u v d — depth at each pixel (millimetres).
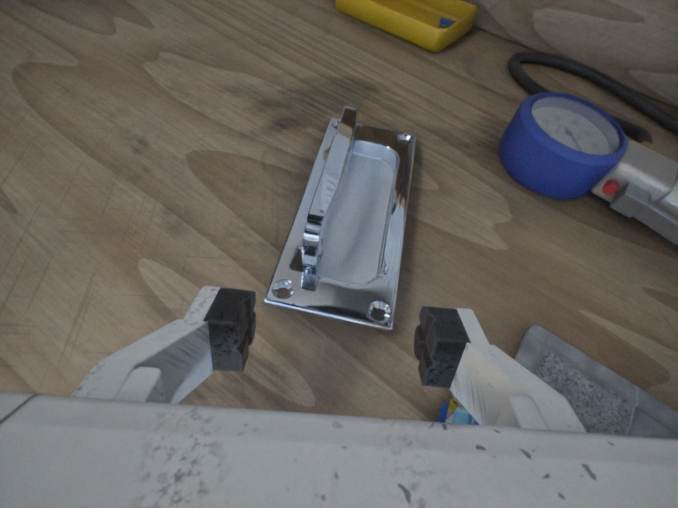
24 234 190
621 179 229
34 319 166
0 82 260
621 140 237
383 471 54
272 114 272
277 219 214
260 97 283
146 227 201
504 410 80
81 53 292
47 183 212
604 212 249
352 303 171
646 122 324
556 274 213
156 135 245
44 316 167
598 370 176
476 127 291
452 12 396
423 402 163
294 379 162
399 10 400
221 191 223
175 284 183
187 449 54
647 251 232
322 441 58
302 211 201
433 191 243
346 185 233
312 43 342
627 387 172
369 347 175
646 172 221
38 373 153
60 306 170
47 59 282
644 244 235
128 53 299
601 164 222
